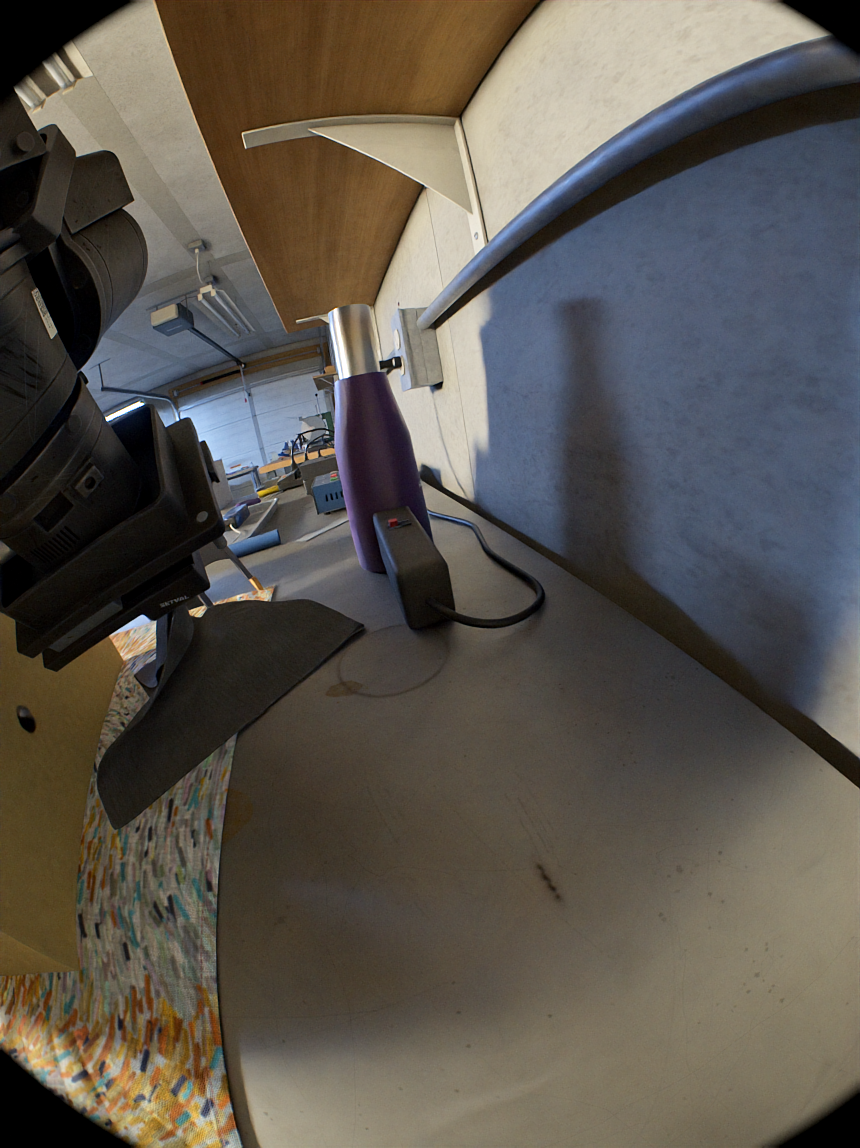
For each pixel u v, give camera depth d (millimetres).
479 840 103
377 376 261
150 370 3355
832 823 64
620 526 225
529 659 186
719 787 97
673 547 184
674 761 114
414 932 75
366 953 69
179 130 459
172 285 1755
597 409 210
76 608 86
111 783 113
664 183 90
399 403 797
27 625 73
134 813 105
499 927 75
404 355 442
